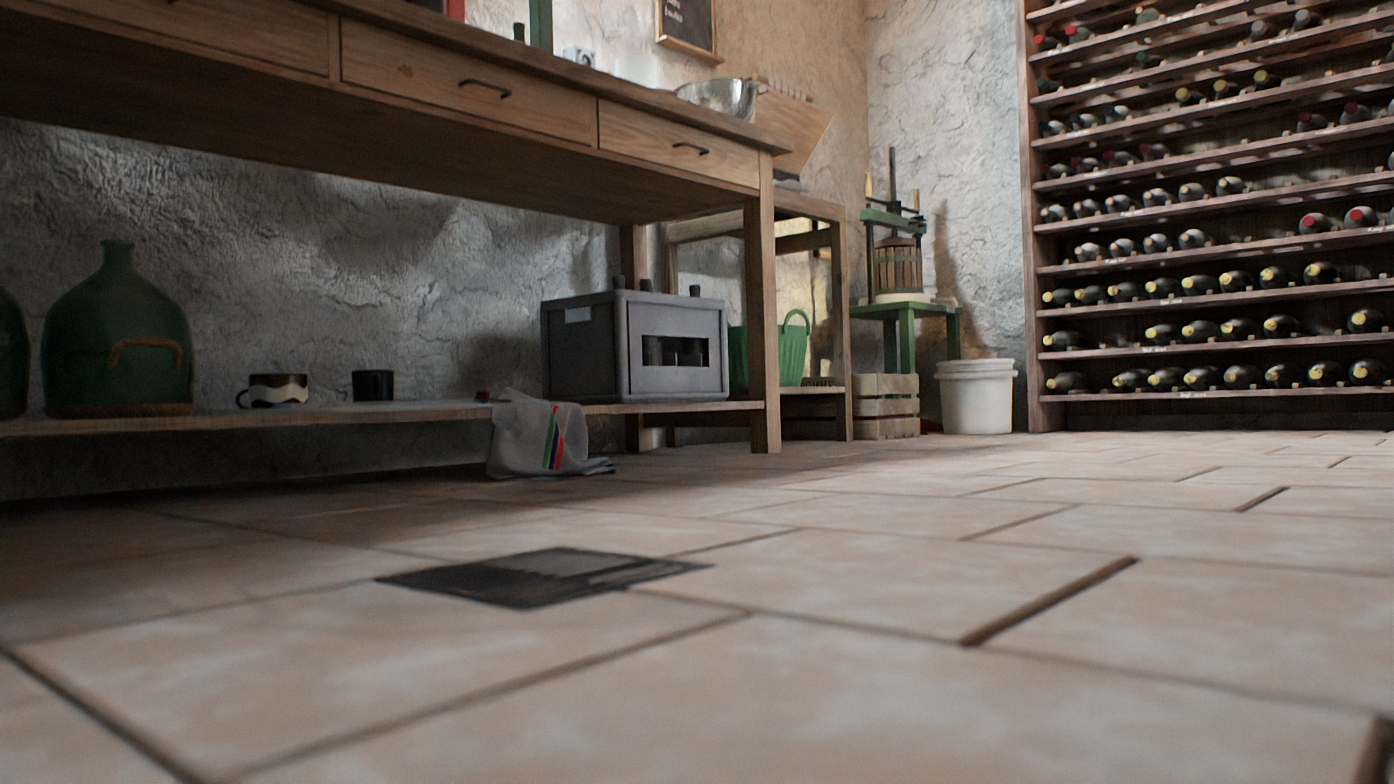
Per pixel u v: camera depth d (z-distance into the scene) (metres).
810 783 0.317
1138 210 2.935
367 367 2.147
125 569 0.823
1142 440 2.482
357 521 1.142
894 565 0.727
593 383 2.162
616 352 2.098
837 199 3.737
